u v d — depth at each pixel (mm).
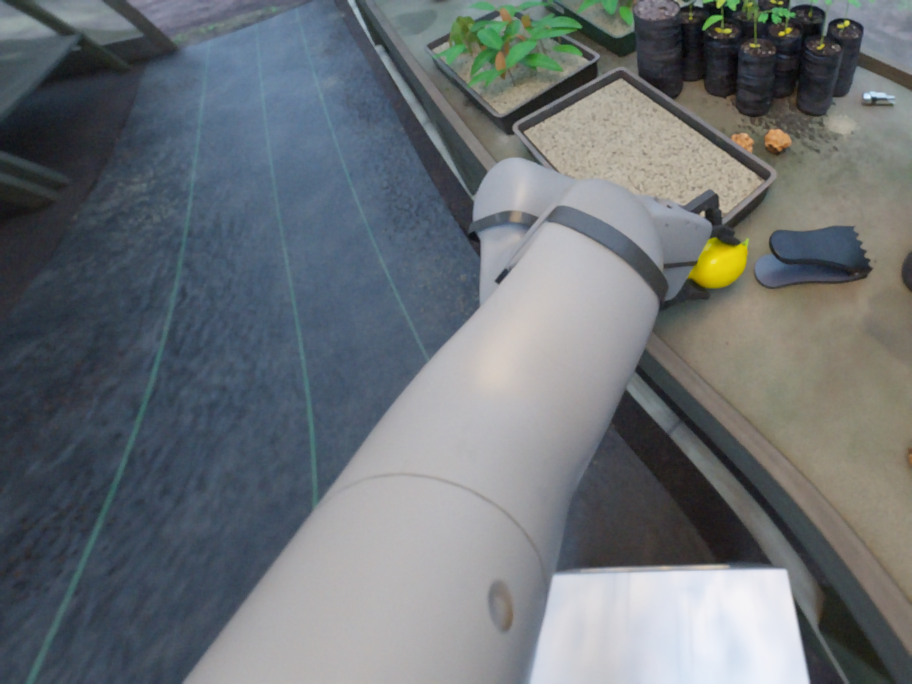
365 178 1789
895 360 473
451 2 1302
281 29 3021
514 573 109
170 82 2518
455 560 102
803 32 839
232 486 986
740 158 692
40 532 998
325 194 1718
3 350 1312
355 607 93
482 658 96
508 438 136
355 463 126
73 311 1375
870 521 363
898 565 345
